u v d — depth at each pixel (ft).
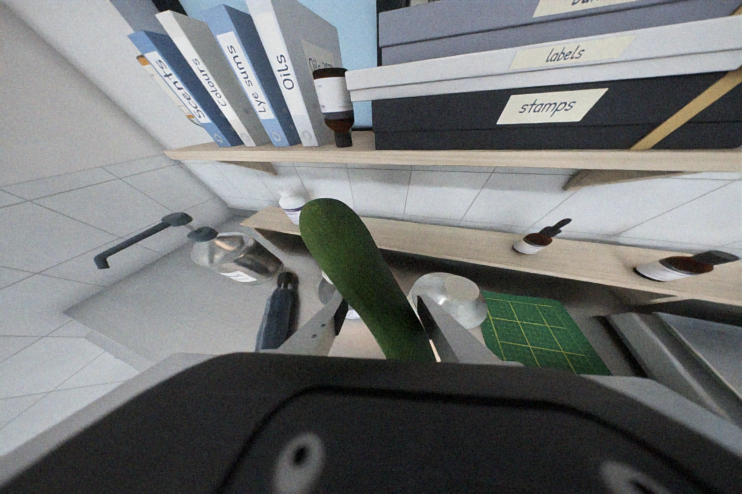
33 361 1.212
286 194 1.230
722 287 0.822
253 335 1.049
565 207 1.014
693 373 0.686
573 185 0.861
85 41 0.942
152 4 0.869
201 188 1.876
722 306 1.014
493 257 1.063
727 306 1.012
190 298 1.292
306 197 1.612
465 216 1.284
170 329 1.111
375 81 0.465
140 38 0.588
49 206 1.127
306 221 0.342
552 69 0.365
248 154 0.791
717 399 0.627
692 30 0.286
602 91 0.373
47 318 1.220
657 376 0.752
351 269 0.326
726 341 0.704
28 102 0.998
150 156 1.482
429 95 0.456
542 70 0.370
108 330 1.132
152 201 1.557
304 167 1.296
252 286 1.345
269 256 1.309
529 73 0.378
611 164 0.462
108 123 1.255
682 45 0.299
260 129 0.863
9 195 1.010
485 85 0.414
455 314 0.654
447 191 1.138
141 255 1.577
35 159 1.054
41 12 0.878
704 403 0.632
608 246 1.076
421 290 0.766
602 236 1.115
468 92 0.431
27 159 1.033
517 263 1.014
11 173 1.003
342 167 1.201
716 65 0.308
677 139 0.411
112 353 1.177
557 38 0.355
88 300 1.336
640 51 0.315
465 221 1.328
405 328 0.324
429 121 0.503
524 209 1.099
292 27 0.513
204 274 1.479
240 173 1.569
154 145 1.488
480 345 0.229
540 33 0.355
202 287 1.368
